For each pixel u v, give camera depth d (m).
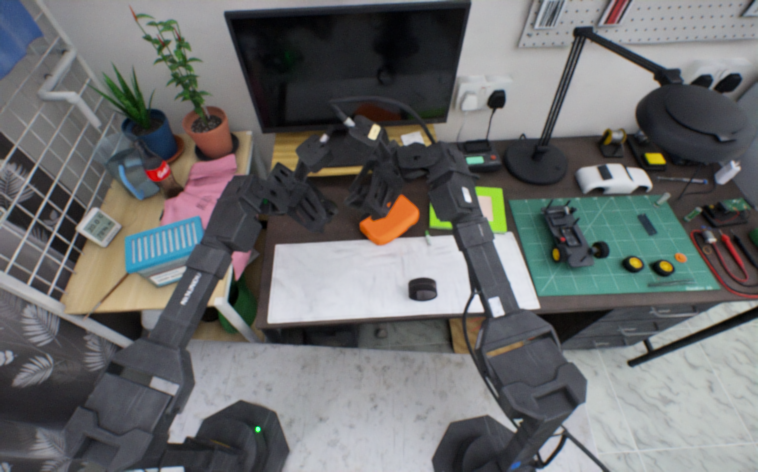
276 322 0.843
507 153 1.104
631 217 0.992
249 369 0.847
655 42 0.950
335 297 0.874
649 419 1.387
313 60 0.797
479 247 0.480
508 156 1.097
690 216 0.966
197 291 0.457
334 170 0.988
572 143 1.156
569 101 1.092
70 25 0.835
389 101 0.493
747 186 1.074
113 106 0.950
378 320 0.844
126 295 0.776
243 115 1.069
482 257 0.477
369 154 0.533
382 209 0.563
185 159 0.996
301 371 0.843
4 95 0.830
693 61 1.001
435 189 0.481
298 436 0.771
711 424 1.376
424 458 0.747
